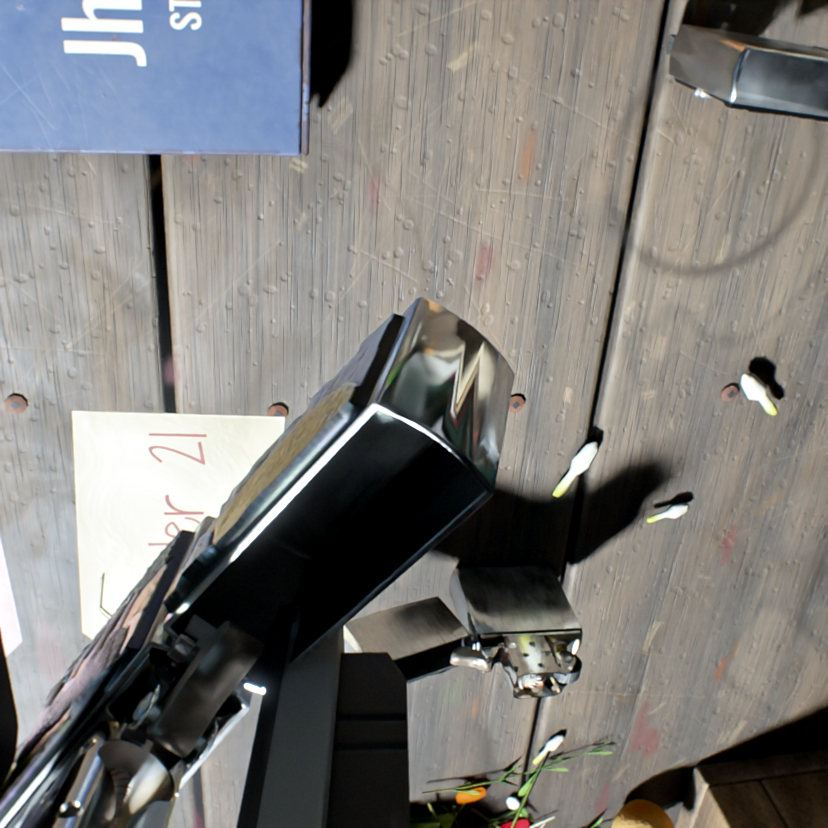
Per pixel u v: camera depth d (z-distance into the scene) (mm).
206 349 274
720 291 297
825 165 282
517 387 300
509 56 249
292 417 290
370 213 263
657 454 324
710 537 348
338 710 91
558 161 265
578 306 290
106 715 93
